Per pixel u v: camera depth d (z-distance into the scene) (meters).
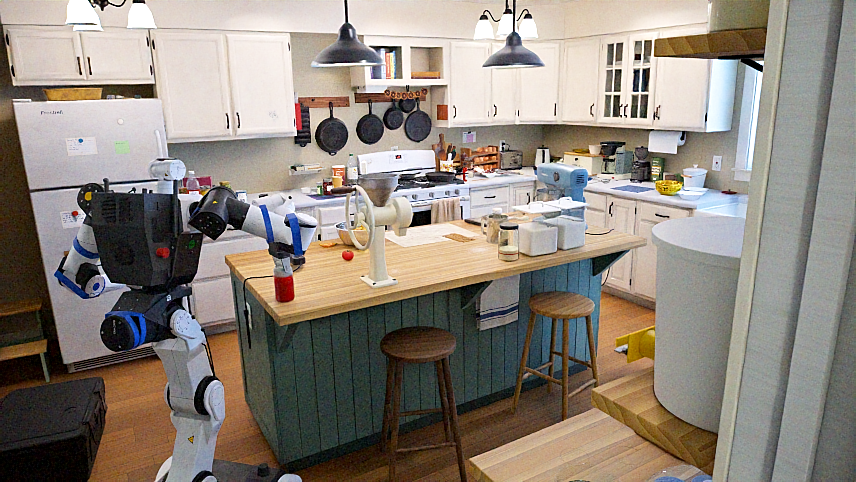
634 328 4.114
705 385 0.746
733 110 4.206
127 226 1.698
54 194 3.249
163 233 1.764
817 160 0.460
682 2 4.075
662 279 0.787
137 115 3.386
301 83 4.624
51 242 3.290
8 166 3.731
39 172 3.189
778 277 0.501
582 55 4.981
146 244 1.701
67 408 2.660
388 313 2.645
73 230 3.336
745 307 0.528
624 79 4.624
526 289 3.066
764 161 0.493
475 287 2.712
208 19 3.877
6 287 3.863
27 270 3.908
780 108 0.479
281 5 4.105
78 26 2.828
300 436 2.545
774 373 0.517
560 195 3.252
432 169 5.320
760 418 0.534
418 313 2.733
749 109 4.084
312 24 4.248
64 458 2.464
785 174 0.483
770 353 0.517
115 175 3.391
